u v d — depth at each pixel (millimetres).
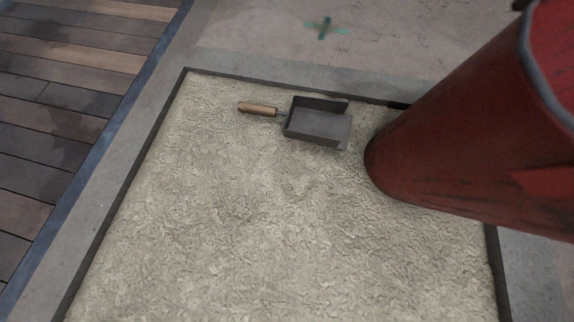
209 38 475
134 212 346
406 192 256
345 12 483
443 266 287
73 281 296
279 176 350
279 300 290
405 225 313
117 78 443
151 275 313
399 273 287
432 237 304
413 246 301
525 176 108
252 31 476
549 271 265
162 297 294
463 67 163
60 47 494
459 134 149
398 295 275
